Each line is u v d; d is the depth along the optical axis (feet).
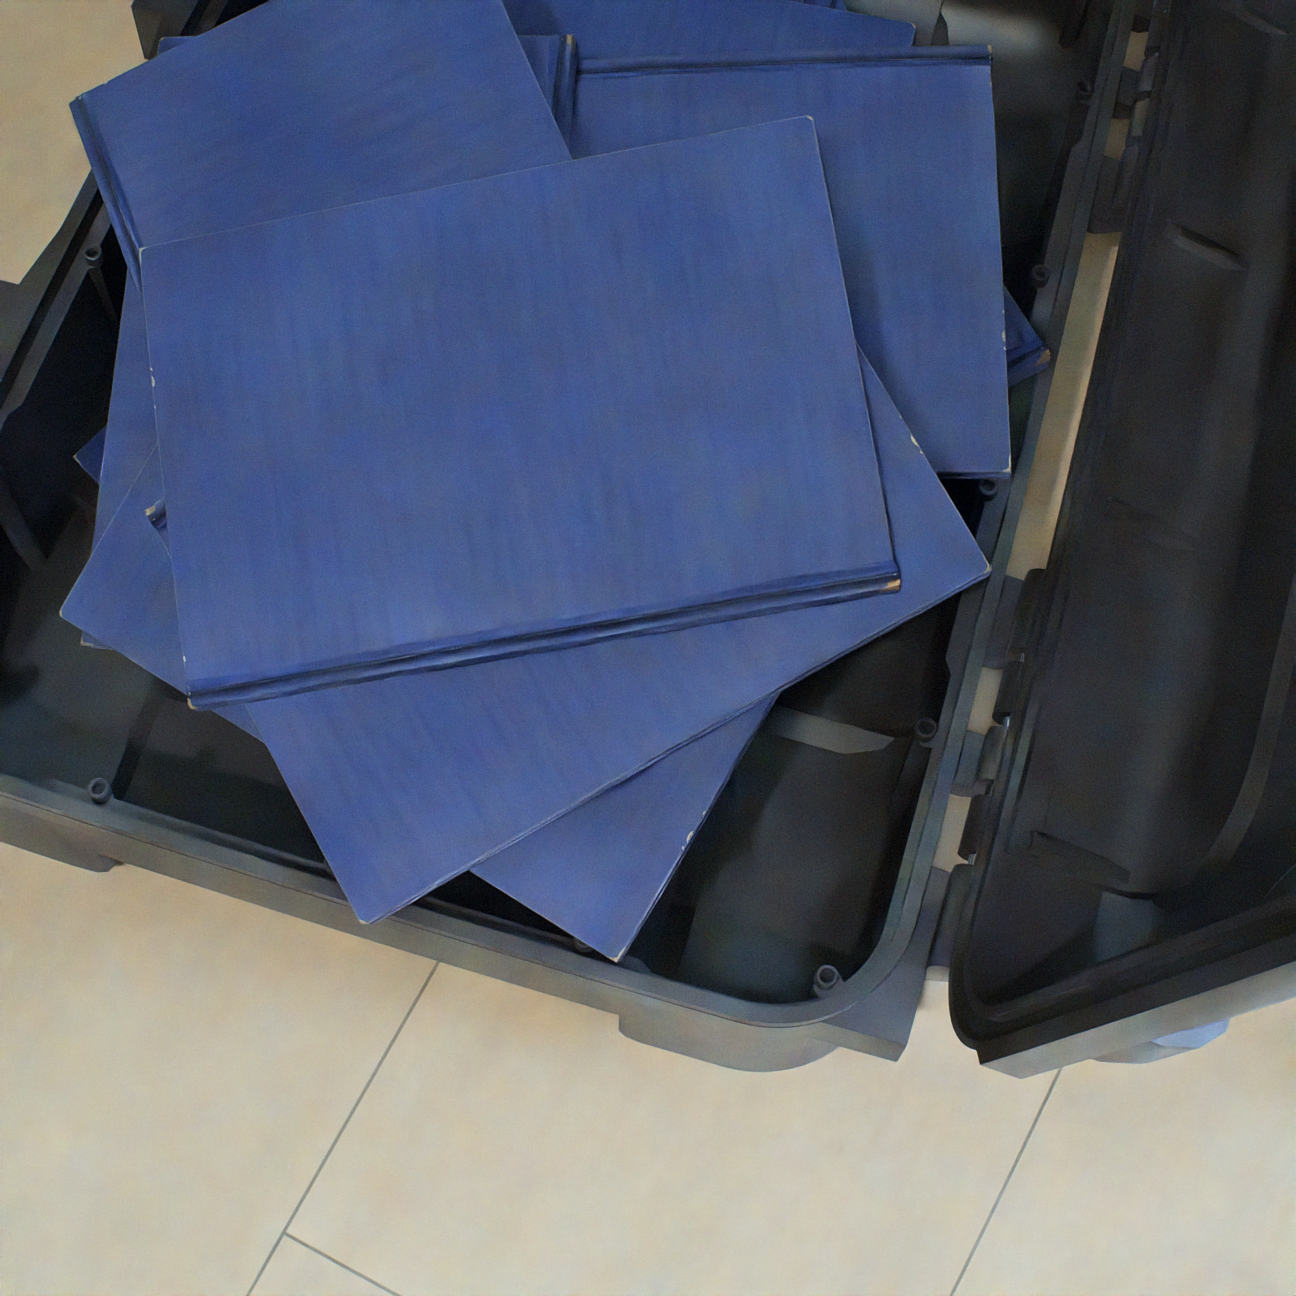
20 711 2.296
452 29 1.960
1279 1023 2.226
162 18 2.362
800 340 1.830
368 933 2.107
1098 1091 2.192
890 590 1.812
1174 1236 2.132
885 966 1.936
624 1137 2.159
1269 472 2.024
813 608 1.832
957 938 1.907
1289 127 2.262
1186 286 2.167
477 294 1.864
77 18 2.713
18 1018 2.181
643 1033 2.080
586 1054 2.192
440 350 1.862
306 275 1.883
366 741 1.861
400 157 1.951
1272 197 2.226
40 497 2.321
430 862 1.845
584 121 2.047
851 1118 2.174
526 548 1.836
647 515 1.828
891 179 2.008
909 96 2.015
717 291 1.841
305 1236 2.105
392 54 1.964
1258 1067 2.206
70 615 1.977
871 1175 2.151
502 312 1.860
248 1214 2.111
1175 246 2.180
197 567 1.866
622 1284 2.098
